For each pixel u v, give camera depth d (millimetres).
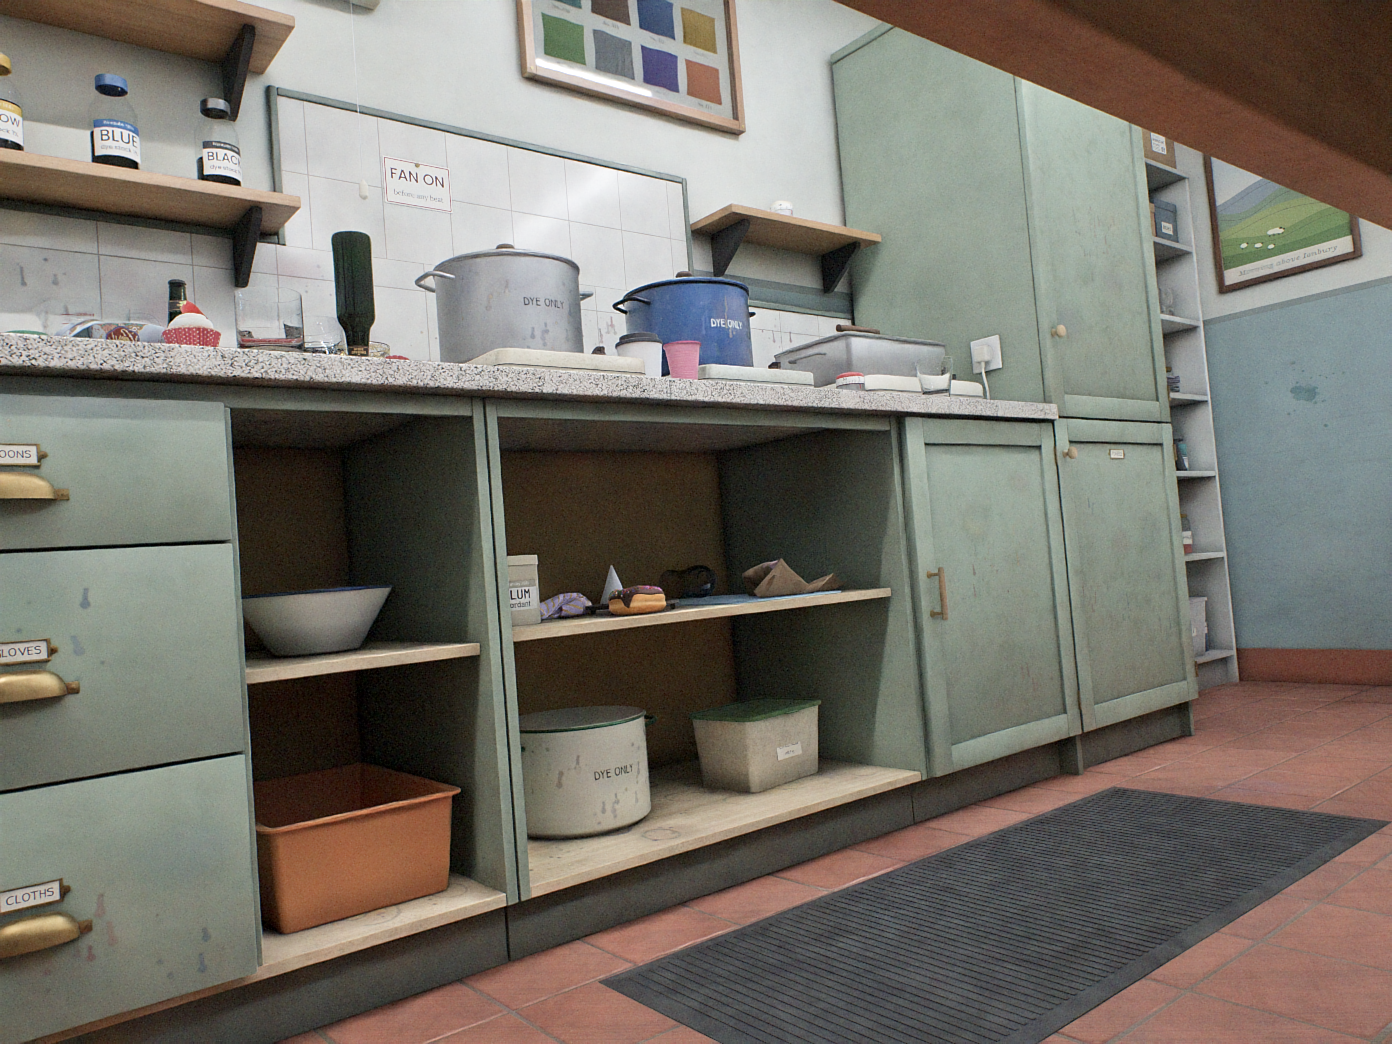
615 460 2370
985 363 2599
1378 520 3365
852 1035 1209
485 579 1515
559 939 1595
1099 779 2396
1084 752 2518
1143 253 2823
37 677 1124
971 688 2194
